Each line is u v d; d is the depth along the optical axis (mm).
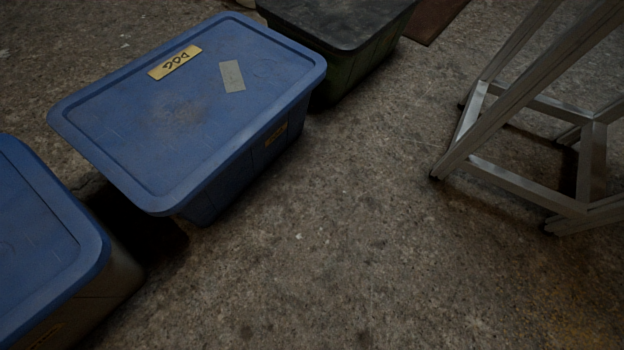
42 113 905
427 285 681
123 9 1230
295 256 704
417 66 1122
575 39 423
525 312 661
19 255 422
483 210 796
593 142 767
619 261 738
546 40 1249
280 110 591
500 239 753
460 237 750
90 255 418
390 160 873
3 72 990
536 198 686
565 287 696
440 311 652
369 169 852
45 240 435
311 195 796
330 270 690
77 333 551
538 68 473
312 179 824
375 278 685
